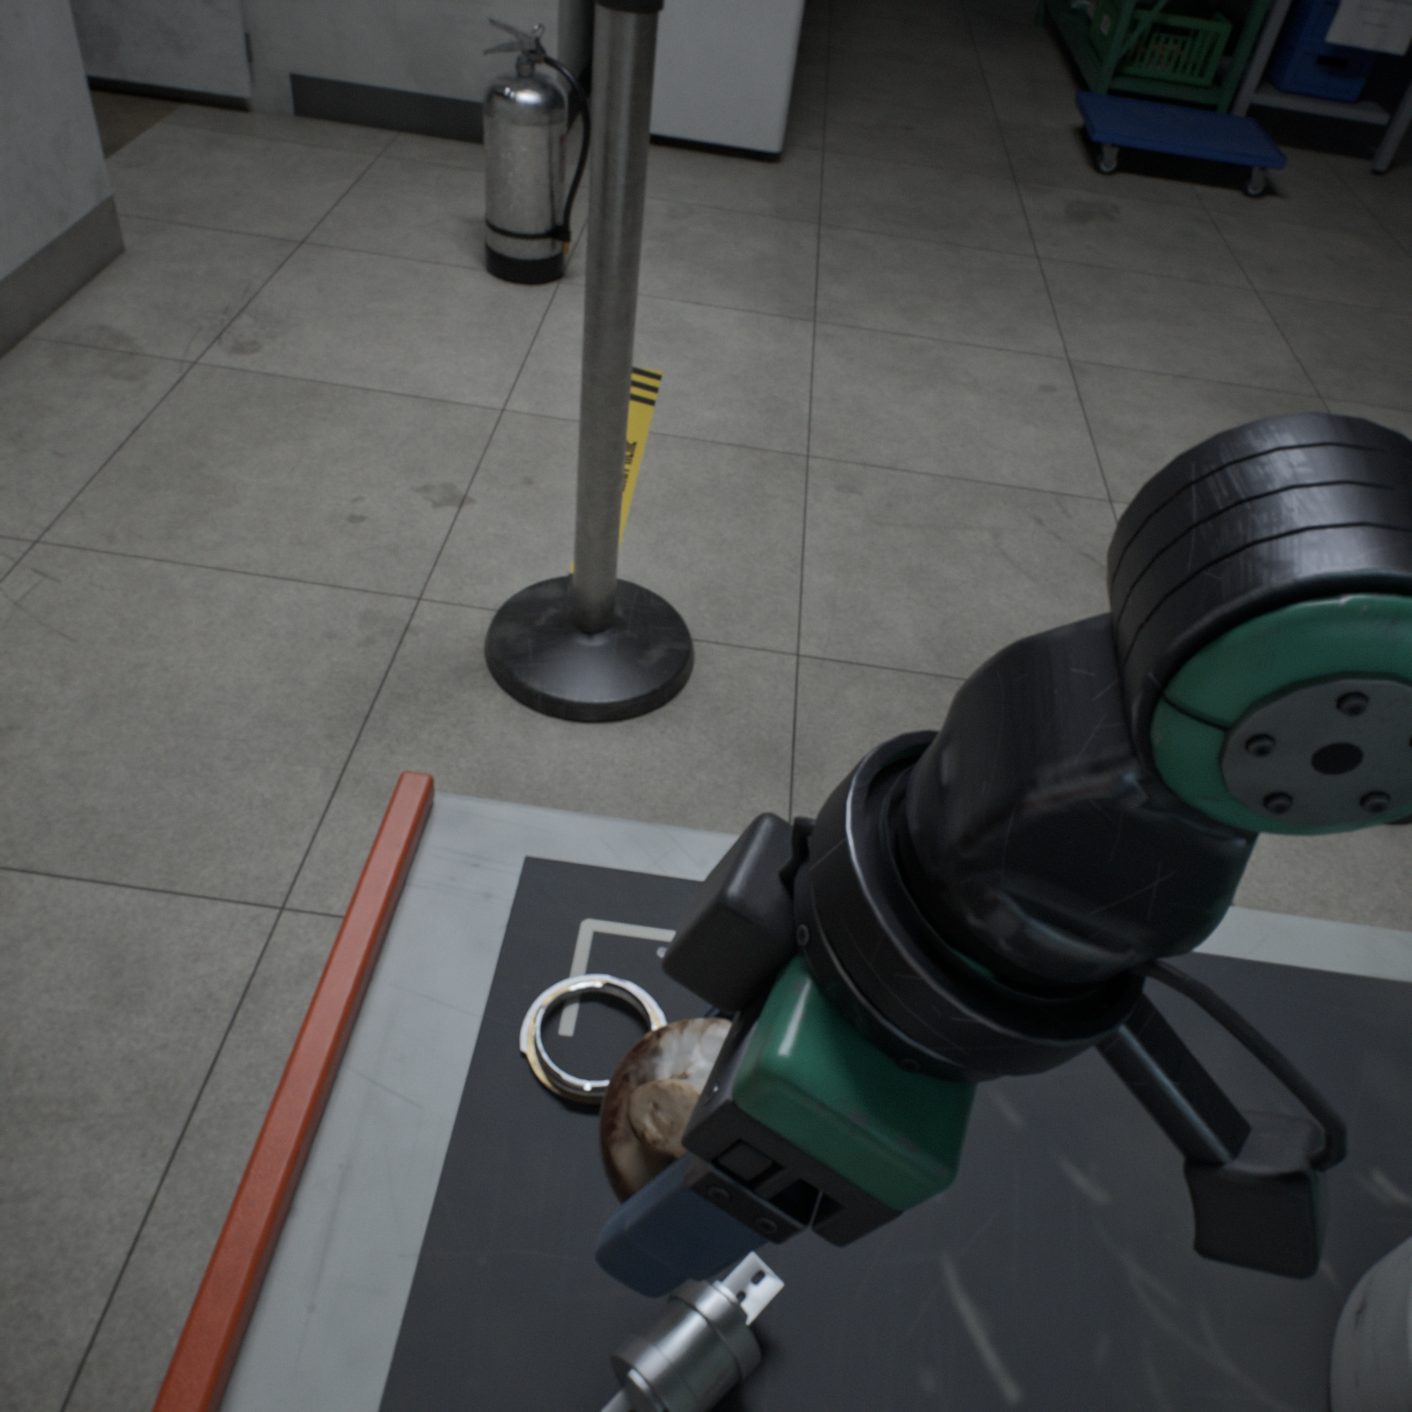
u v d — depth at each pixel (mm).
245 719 1565
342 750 1545
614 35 1154
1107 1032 174
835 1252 351
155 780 1470
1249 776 132
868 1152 176
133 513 1858
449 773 1539
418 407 2195
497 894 433
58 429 2001
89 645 1631
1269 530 127
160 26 3029
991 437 2376
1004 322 2791
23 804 1418
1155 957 168
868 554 2022
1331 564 120
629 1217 232
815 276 2856
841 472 2208
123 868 1369
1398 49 3719
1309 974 449
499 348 2400
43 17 2115
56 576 1727
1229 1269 361
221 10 2994
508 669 1654
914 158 3591
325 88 3167
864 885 171
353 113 3205
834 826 181
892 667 1807
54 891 1335
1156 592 136
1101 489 2276
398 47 3082
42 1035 1208
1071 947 160
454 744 1578
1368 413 2664
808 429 2311
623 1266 240
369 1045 383
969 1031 167
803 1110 176
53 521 1819
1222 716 128
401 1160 357
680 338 2530
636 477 2109
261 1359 313
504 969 408
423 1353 317
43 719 1521
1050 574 2044
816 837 186
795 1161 186
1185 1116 182
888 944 167
